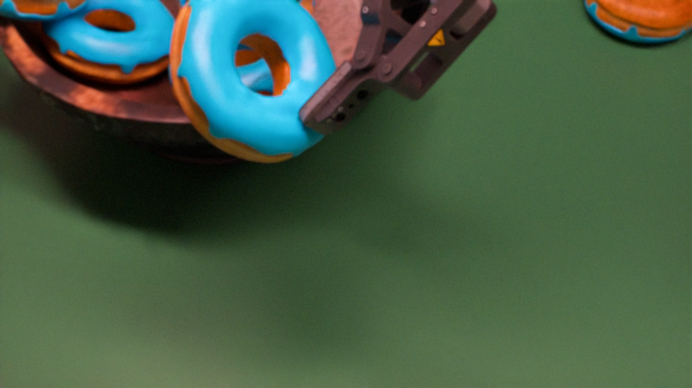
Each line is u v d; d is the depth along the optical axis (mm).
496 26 809
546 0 832
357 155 712
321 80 492
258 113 459
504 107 746
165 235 663
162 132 592
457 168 705
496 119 738
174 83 458
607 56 786
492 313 623
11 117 735
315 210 678
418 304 627
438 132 728
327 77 495
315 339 609
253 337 610
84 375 592
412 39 436
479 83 764
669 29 776
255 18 476
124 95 669
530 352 604
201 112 451
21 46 622
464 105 747
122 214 674
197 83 447
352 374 593
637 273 645
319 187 692
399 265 647
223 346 606
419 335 612
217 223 670
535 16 818
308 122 470
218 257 651
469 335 612
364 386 588
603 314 623
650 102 751
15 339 608
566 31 806
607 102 751
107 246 656
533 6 827
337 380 591
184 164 705
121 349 604
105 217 672
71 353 602
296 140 473
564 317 622
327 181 696
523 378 592
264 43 497
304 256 652
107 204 680
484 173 702
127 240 660
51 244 657
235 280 639
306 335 611
